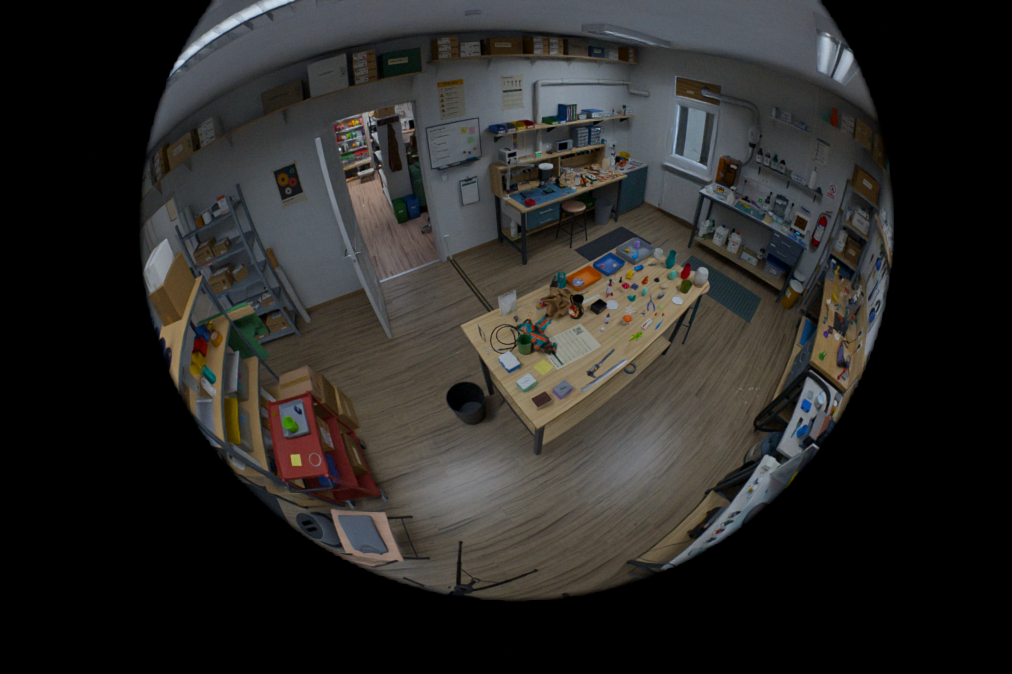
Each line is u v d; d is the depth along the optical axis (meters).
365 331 2.669
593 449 1.626
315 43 1.352
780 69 1.842
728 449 1.289
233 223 1.941
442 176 3.204
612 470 1.442
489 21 2.026
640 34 2.288
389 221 4.686
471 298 3.132
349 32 1.400
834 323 1.097
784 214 2.492
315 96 1.873
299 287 2.671
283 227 2.347
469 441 1.739
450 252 3.693
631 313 1.695
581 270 2.047
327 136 1.889
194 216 1.509
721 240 3.286
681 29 1.662
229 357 1.045
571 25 2.298
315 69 1.762
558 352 1.497
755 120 2.557
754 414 1.464
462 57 2.497
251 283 1.964
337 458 1.098
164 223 2.202
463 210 3.565
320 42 1.382
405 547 0.827
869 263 1.023
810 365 1.007
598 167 4.237
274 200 2.192
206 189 1.605
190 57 0.263
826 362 0.884
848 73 0.447
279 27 0.727
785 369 1.558
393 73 2.180
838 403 0.532
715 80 2.943
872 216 1.197
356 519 0.732
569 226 4.328
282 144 2.050
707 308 2.693
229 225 1.912
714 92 2.944
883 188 0.846
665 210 4.507
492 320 1.725
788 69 1.616
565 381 1.290
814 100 1.738
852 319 1.004
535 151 3.787
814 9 0.264
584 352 1.482
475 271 3.530
